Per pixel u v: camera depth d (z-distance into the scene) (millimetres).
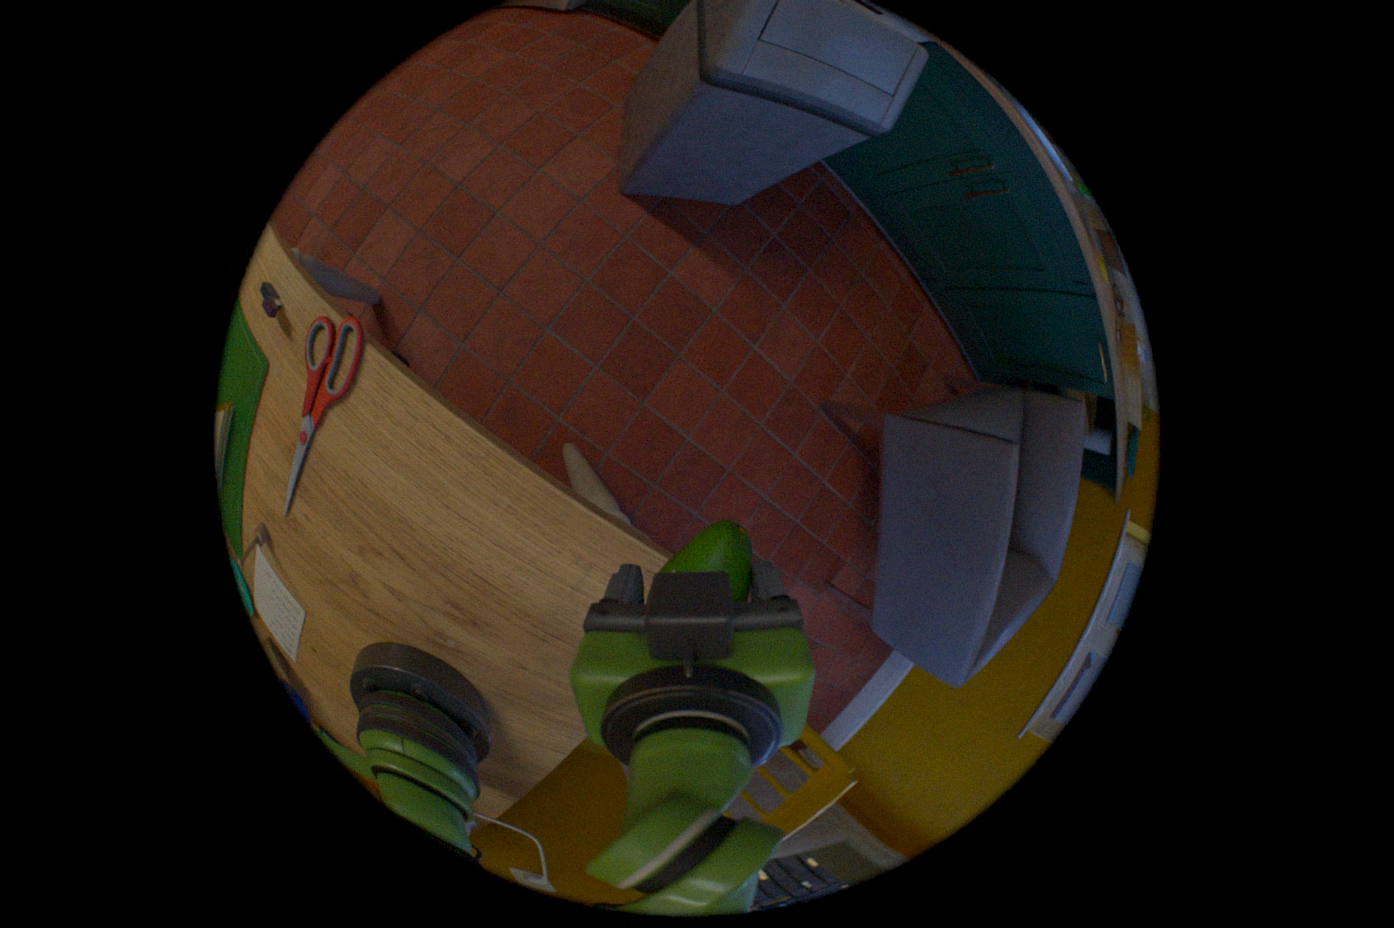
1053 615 1152
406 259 876
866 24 310
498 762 396
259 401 238
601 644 165
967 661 823
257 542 225
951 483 871
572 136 953
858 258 1320
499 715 387
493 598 367
